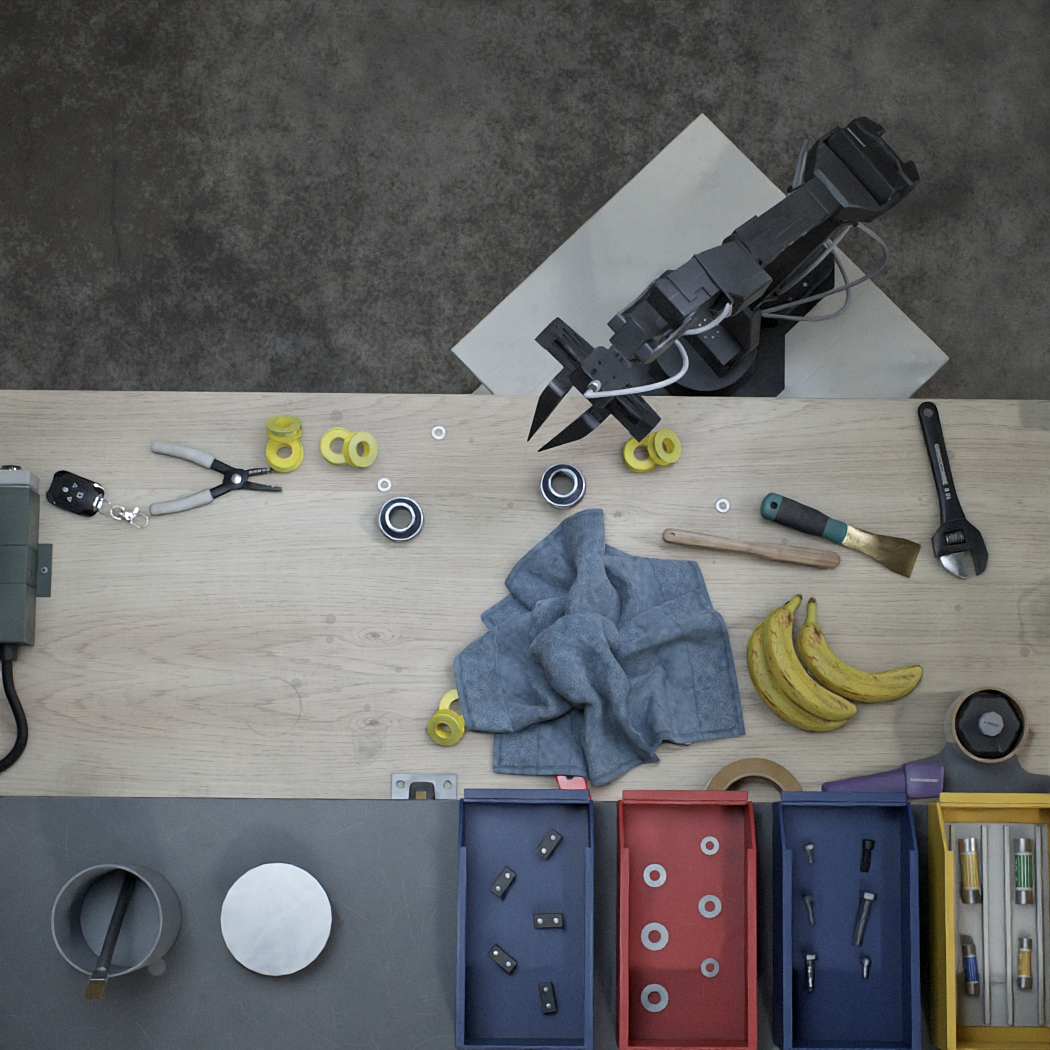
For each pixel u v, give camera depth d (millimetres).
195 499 2599
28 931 1857
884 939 1856
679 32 3626
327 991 1852
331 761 2573
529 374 2828
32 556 2573
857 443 2626
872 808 1870
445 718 2549
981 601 2602
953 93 3616
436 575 2602
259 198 3586
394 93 3610
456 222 3583
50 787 2567
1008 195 3594
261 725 2578
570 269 2846
